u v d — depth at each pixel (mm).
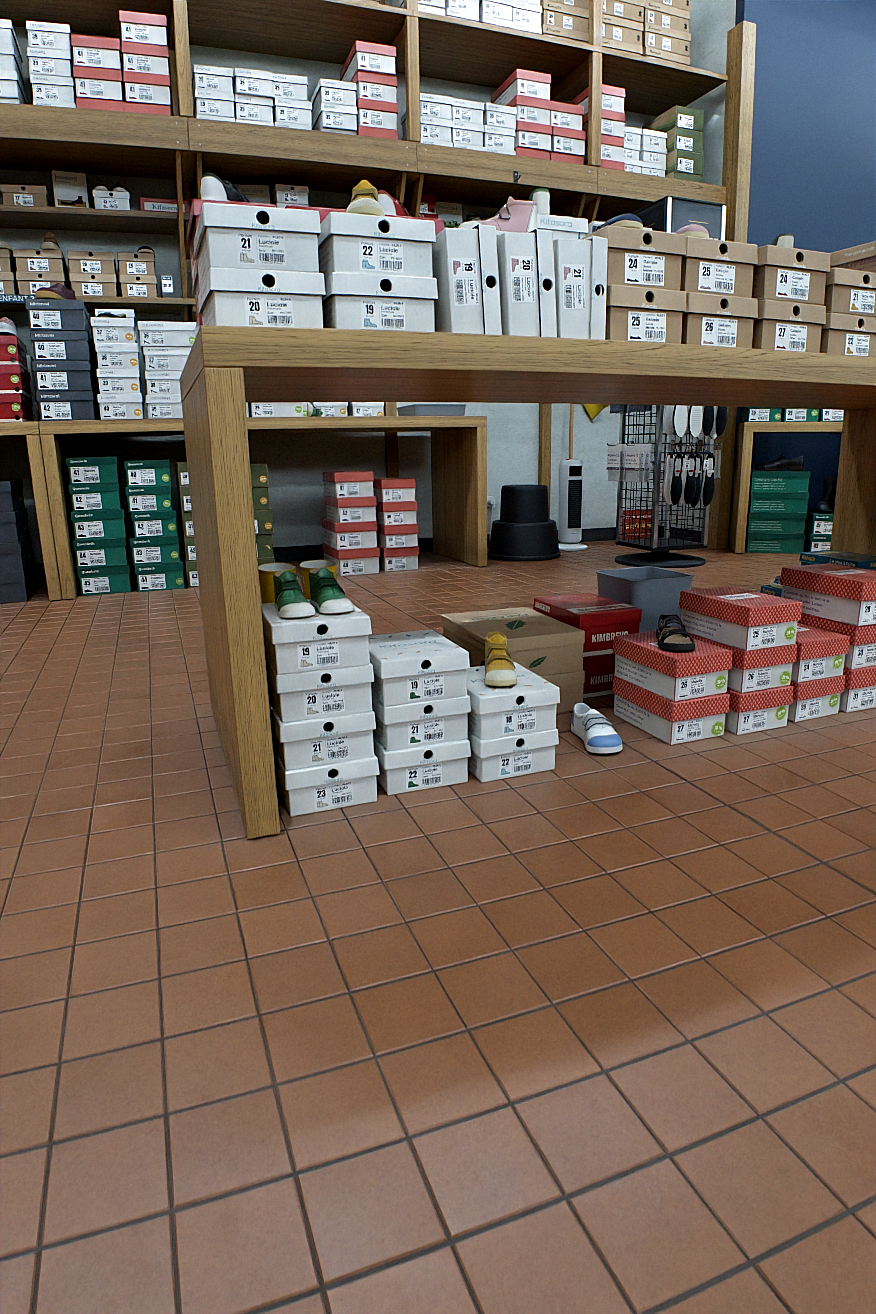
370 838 1256
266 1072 773
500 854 1198
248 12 3423
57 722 1832
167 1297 550
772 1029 815
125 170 3660
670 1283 556
